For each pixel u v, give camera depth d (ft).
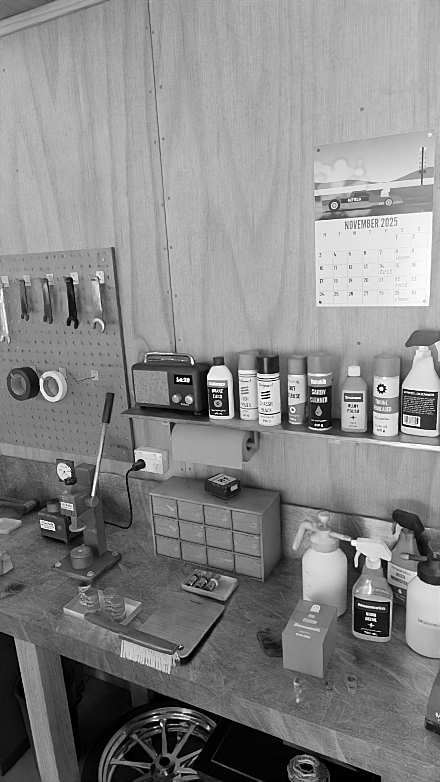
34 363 6.782
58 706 5.674
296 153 4.736
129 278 5.876
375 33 4.226
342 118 4.493
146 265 5.735
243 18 4.651
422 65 4.136
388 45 4.206
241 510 5.272
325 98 4.514
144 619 4.917
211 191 5.189
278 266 5.072
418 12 4.060
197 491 5.731
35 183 6.139
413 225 4.447
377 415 4.617
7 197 6.382
